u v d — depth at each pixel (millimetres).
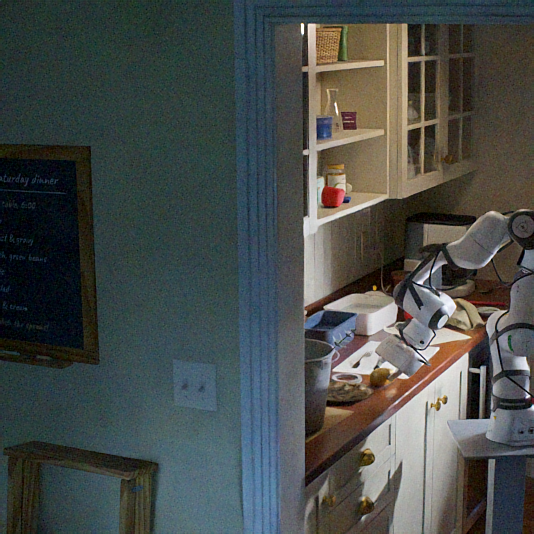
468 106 5189
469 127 5206
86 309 2946
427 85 5254
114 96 2809
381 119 4346
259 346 2750
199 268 2796
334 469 3307
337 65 3922
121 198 2855
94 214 2900
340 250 4747
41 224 2967
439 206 5381
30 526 3083
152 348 2899
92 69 2823
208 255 2778
